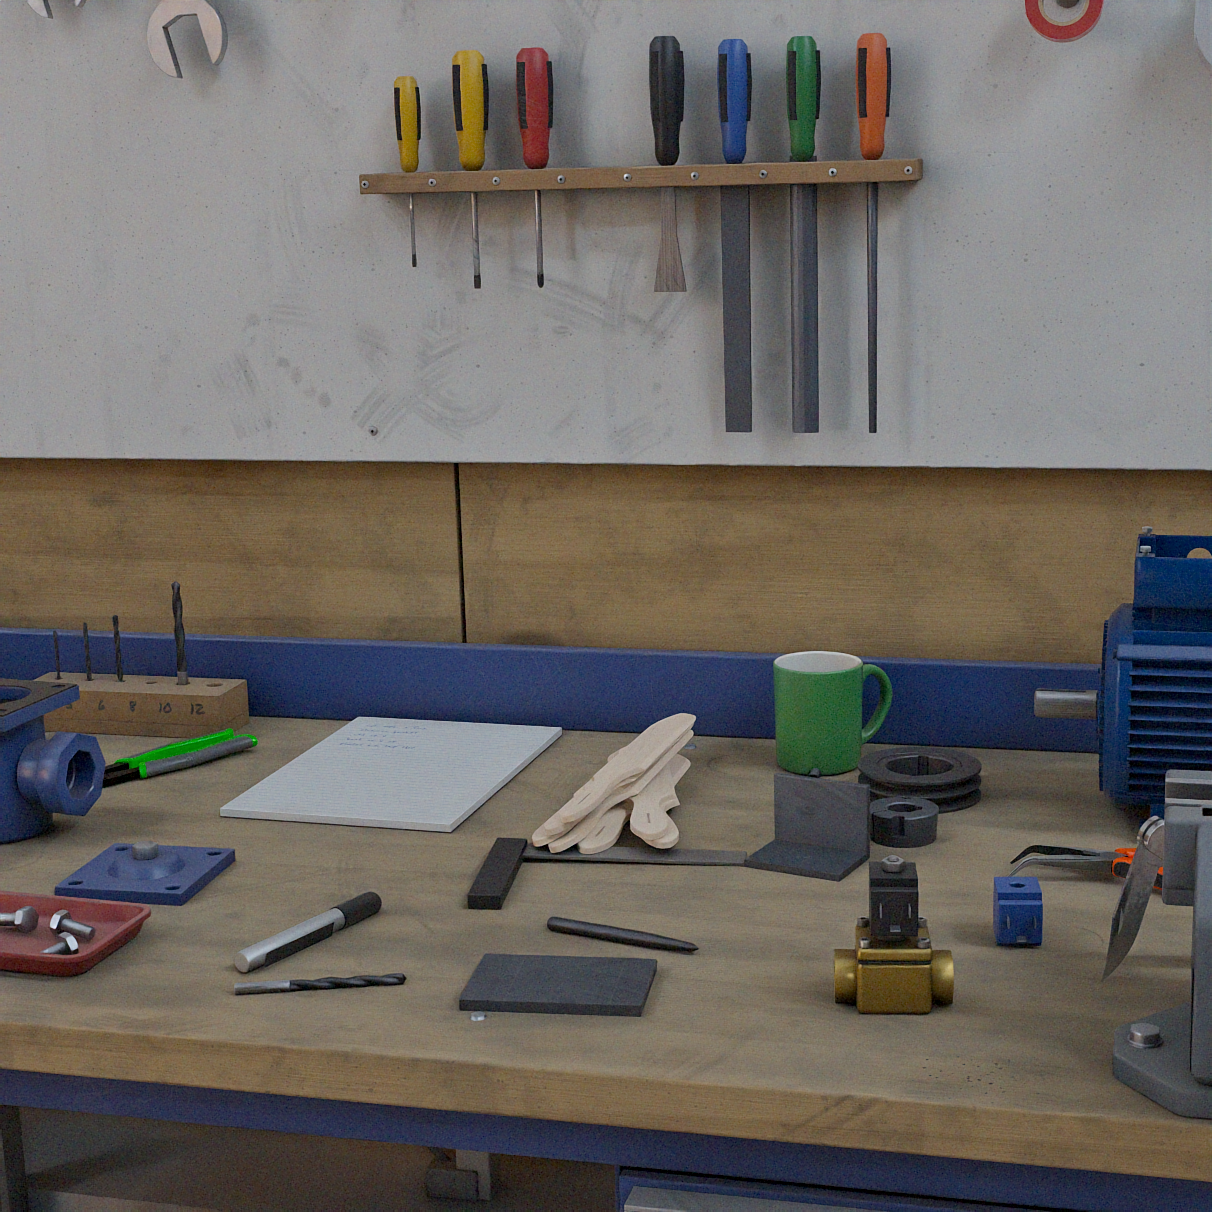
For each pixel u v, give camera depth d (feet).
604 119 6.220
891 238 6.082
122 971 4.844
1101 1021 4.412
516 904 5.191
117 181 6.660
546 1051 4.350
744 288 6.122
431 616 6.832
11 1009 4.648
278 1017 4.561
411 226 6.344
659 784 5.927
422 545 6.786
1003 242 6.004
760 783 6.096
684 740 6.170
